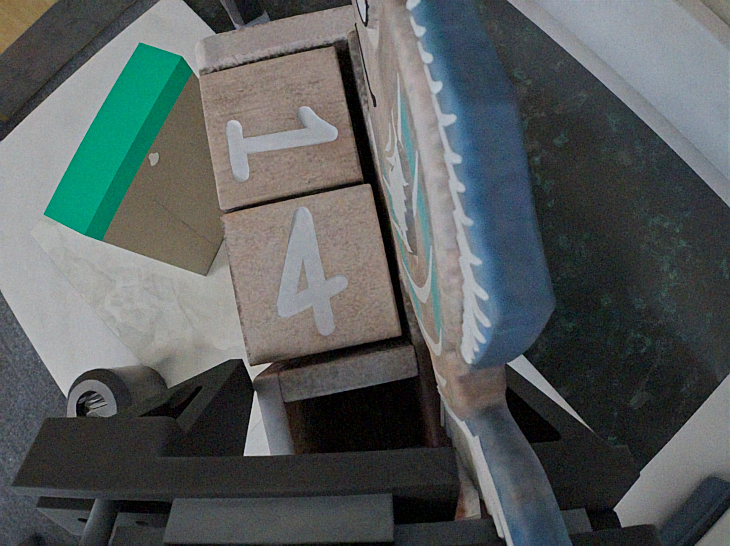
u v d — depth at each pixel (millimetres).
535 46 397
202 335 372
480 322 54
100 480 75
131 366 354
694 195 366
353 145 143
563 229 368
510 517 59
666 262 359
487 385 77
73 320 382
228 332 371
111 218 238
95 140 231
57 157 410
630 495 333
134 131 230
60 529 1223
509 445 66
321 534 69
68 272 389
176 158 273
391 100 79
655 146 375
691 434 337
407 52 57
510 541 60
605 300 357
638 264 360
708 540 272
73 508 81
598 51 389
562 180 375
